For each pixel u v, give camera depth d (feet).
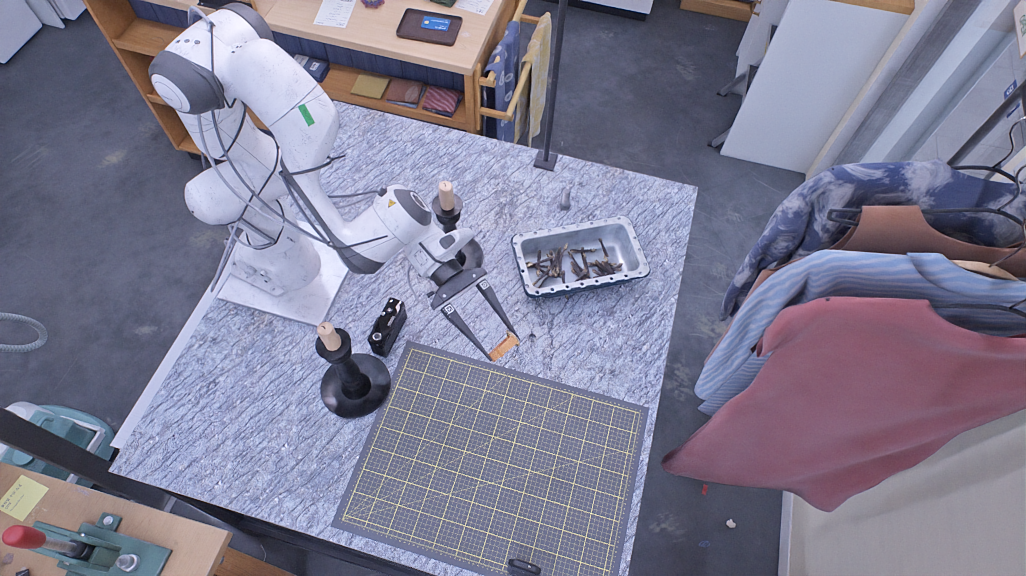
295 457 4.604
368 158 6.011
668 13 11.536
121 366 7.894
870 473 4.714
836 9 7.547
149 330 8.144
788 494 7.188
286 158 3.480
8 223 8.884
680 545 7.043
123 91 10.184
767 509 7.263
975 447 4.338
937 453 4.729
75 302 8.312
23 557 4.405
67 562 3.718
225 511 6.062
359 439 4.682
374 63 7.471
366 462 4.591
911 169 3.323
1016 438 3.990
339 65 7.636
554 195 5.857
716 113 10.335
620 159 9.795
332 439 4.676
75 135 9.704
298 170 3.498
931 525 4.588
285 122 3.337
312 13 6.780
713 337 8.324
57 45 10.645
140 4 7.735
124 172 9.385
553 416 4.800
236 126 3.892
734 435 4.616
